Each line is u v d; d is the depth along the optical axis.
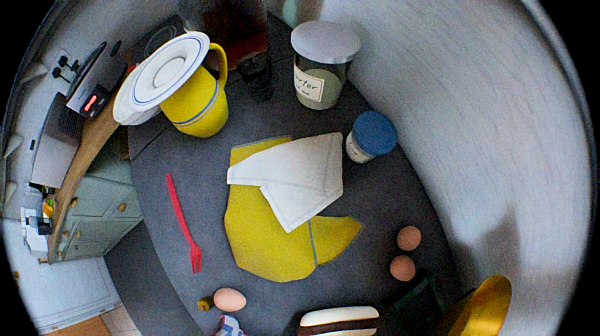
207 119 0.243
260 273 0.245
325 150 0.282
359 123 0.224
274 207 0.260
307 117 0.309
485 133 0.121
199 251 0.260
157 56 0.161
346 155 0.297
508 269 0.108
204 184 0.288
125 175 0.655
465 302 0.084
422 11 0.100
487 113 0.106
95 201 0.502
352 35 0.184
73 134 0.265
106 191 0.539
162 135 0.307
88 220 0.512
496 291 0.090
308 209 0.269
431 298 0.224
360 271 0.263
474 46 0.075
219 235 0.273
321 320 0.210
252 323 0.245
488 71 0.078
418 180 0.289
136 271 1.052
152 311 0.983
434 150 0.225
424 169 0.269
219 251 0.269
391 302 0.228
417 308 0.243
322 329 0.207
